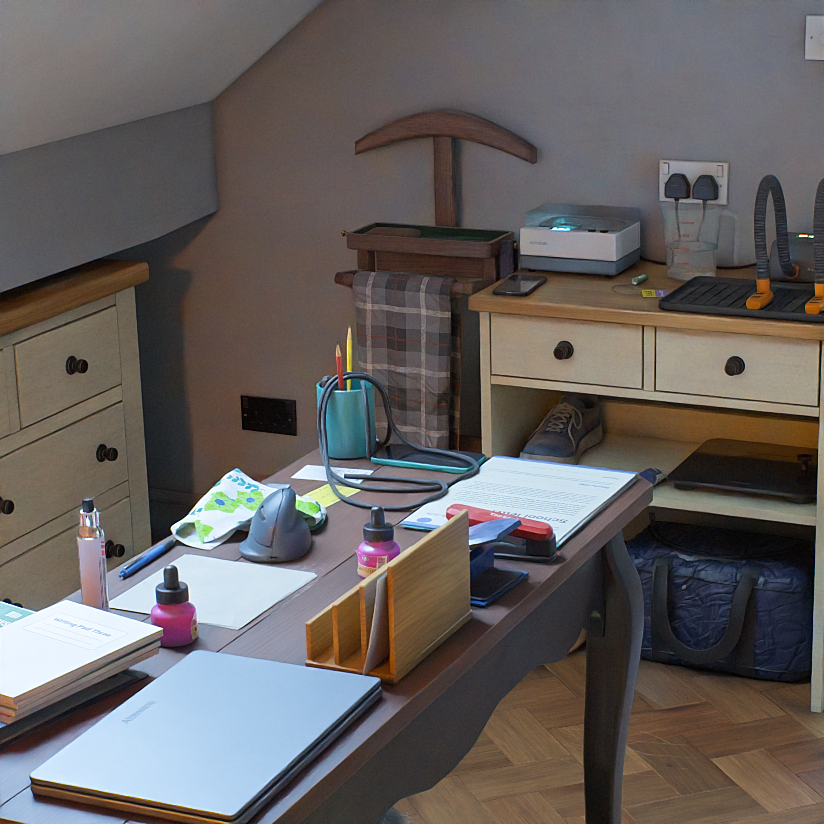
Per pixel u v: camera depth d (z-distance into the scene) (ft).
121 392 14.555
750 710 13.022
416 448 9.374
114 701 6.877
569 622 8.617
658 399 12.865
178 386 16.107
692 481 13.085
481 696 7.813
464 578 7.399
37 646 6.926
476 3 14.140
